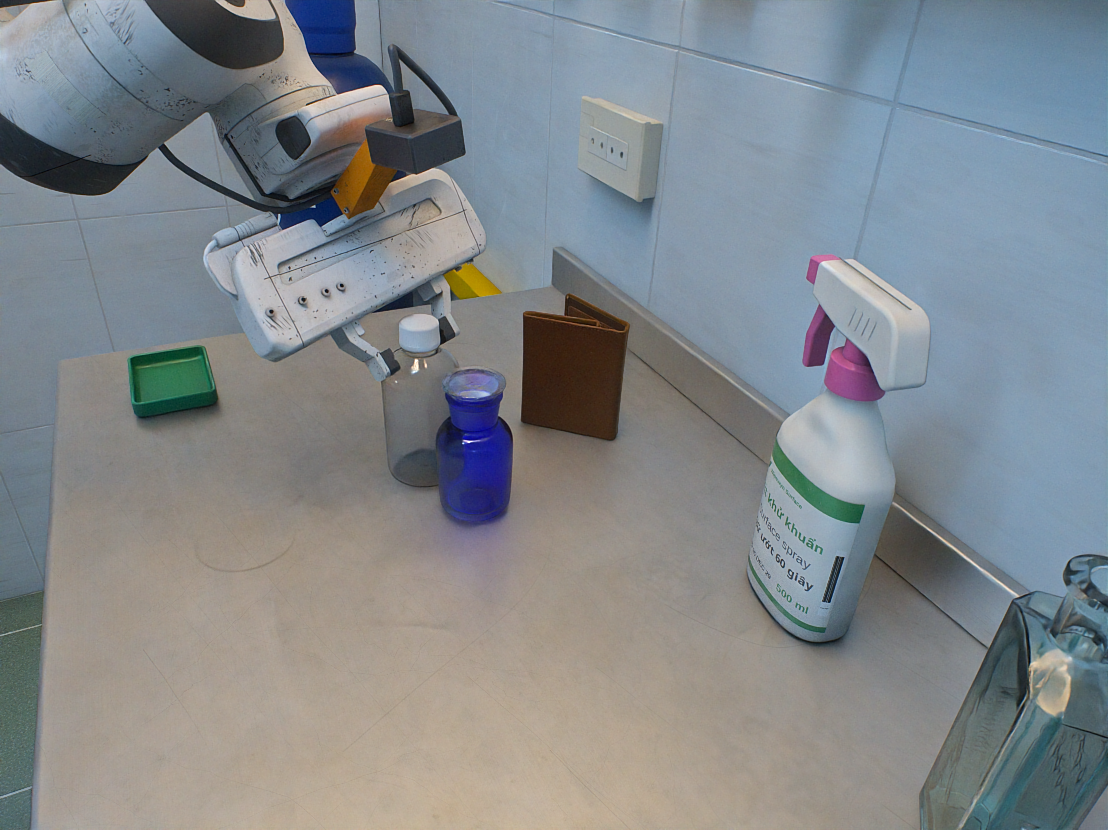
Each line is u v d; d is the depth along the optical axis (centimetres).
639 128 74.0
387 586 54.2
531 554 57.6
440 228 60.6
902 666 50.3
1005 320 47.6
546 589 54.7
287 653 48.9
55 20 43.3
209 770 42.1
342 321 54.5
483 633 51.0
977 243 48.2
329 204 123.9
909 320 40.9
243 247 52.7
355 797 41.2
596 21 81.3
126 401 72.6
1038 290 45.4
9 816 130.4
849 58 54.0
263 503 61.1
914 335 40.9
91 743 43.1
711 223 71.0
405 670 48.3
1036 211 44.6
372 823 40.1
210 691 46.3
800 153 59.7
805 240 61.1
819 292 46.3
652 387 79.3
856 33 53.1
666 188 76.1
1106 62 39.9
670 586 55.5
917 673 49.9
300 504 61.2
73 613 50.9
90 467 63.9
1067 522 46.6
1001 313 47.7
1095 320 42.9
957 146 48.1
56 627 49.8
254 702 45.8
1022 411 47.8
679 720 46.1
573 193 93.2
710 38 66.2
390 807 40.8
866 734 45.9
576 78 87.2
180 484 62.6
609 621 52.4
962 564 52.2
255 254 51.6
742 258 68.2
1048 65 42.5
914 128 50.5
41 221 139.0
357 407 73.5
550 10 89.4
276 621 51.1
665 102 73.5
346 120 49.5
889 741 45.6
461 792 41.7
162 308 155.3
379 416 72.4
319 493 62.5
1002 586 49.9
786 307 64.5
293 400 74.1
